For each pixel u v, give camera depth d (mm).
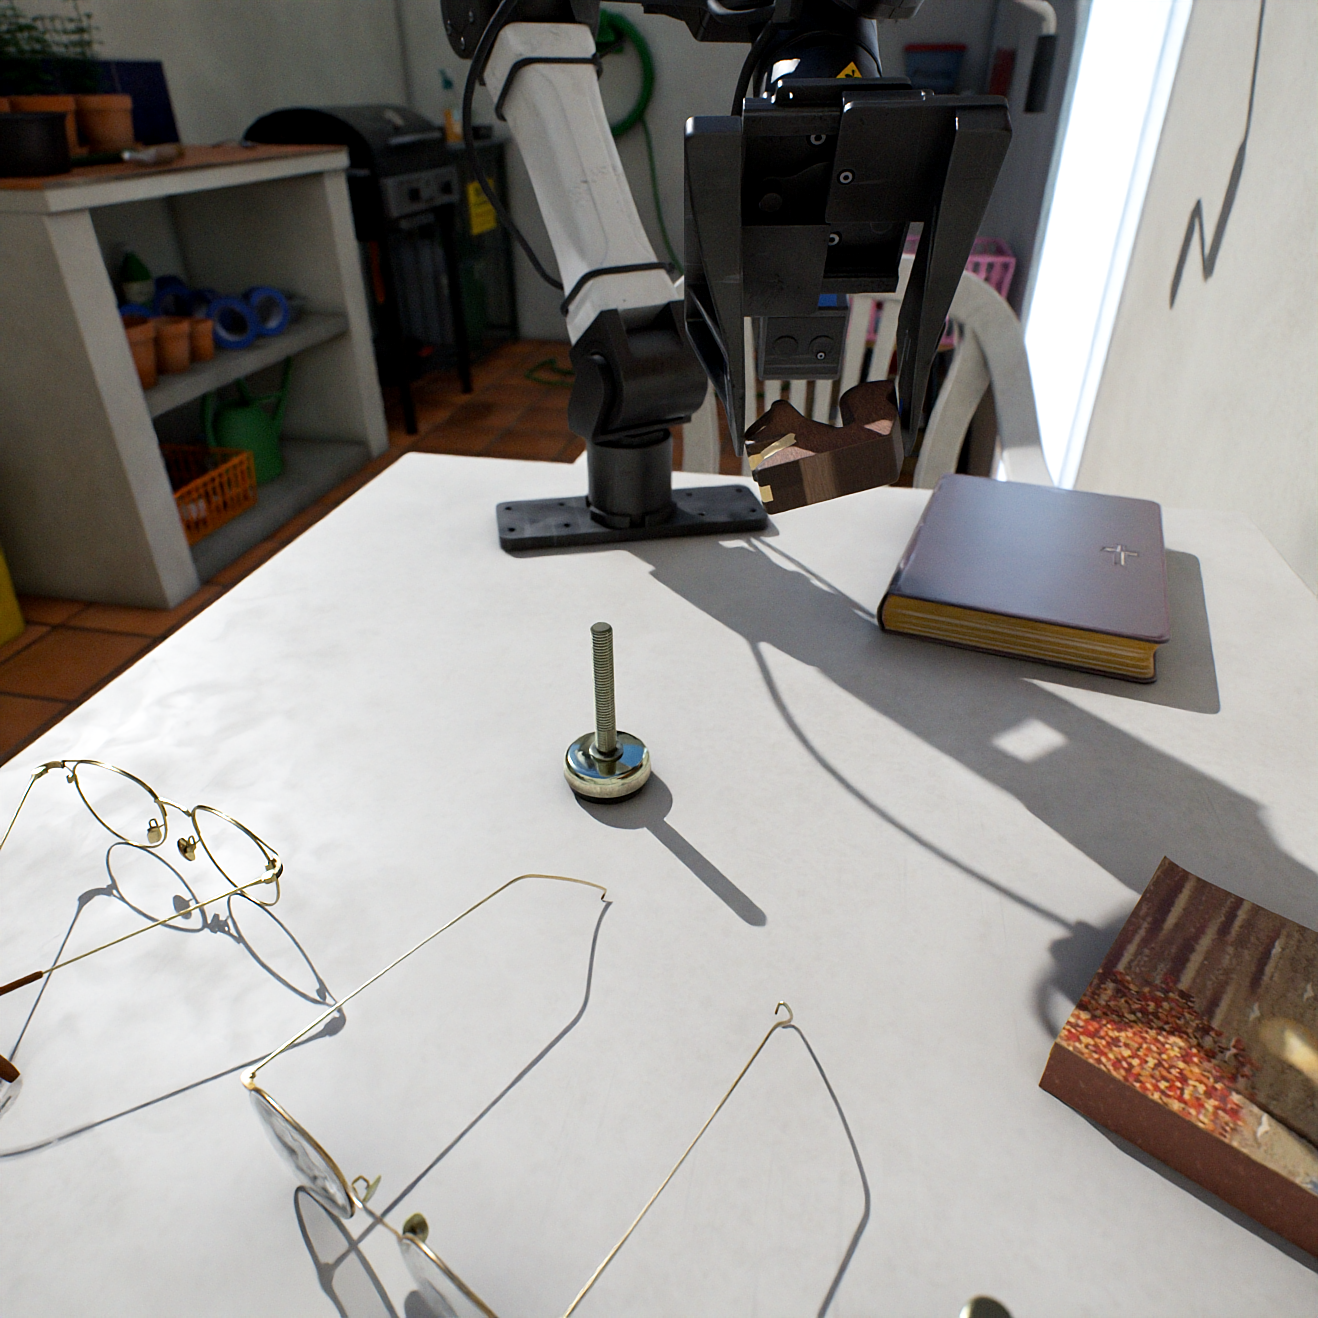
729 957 353
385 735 475
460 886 385
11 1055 319
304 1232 269
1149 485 1082
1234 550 658
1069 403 2145
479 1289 256
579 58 607
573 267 616
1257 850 401
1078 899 378
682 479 780
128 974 348
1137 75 1817
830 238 411
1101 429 1315
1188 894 349
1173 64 1797
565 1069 313
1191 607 587
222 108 2785
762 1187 280
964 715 488
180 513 2172
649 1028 327
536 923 368
